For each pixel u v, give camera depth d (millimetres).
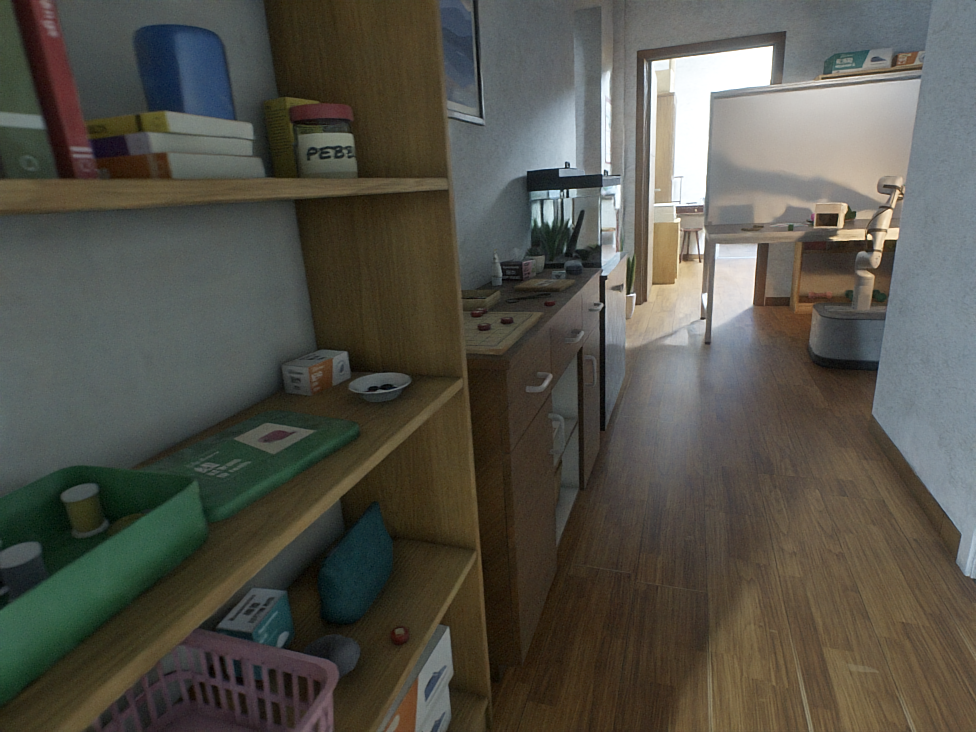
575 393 1944
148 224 738
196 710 781
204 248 824
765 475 2206
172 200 429
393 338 1024
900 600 1531
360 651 875
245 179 498
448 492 1086
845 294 4682
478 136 1900
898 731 1178
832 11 4254
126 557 465
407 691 958
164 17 747
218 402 861
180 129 478
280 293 981
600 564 1752
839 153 4092
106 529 580
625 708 1268
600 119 4338
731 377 3293
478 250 1944
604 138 4504
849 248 4416
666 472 2275
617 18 4643
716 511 1990
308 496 629
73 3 639
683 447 2476
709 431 2615
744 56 7187
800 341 3901
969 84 1734
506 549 1227
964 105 1760
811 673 1327
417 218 942
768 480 2168
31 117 375
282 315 988
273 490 647
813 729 1194
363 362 1060
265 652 713
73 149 396
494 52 2014
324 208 991
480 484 1199
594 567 1740
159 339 760
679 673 1349
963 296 1713
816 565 1687
